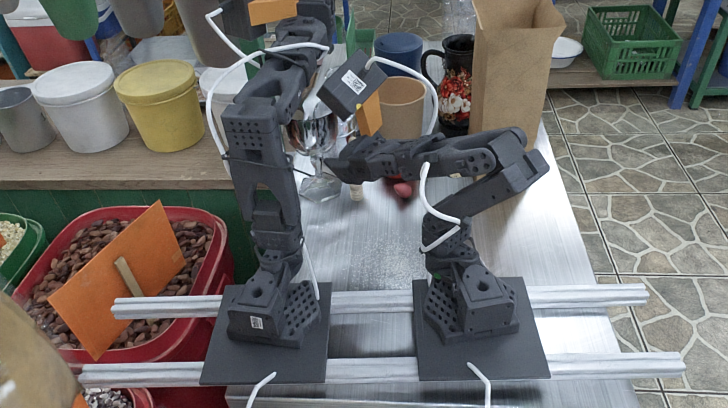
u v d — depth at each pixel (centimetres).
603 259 193.0
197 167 119.9
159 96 114.1
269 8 64.4
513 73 67.6
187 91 118.4
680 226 203.2
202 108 140.3
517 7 74.4
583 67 274.1
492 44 65.5
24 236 102.3
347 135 83.2
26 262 100.4
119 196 122.4
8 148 131.3
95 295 74.1
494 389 56.1
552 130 258.2
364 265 70.8
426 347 57.5
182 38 314.8
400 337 61.8
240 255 132.7
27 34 264.5
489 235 73.6
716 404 149.5
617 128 255.8
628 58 254.5
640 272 187.3
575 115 267.0
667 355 55.5
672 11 284.5
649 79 260.3
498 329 57.0
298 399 56.7
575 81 263.6
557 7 374.0
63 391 59.8
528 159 45.4
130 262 78.5
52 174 121.5
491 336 57.7
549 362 56.2
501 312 53.6
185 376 57.4
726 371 156.8
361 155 59.5
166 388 87.5
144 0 100.1
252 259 133.4
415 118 86.5
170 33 369.9
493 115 71.9
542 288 63.3
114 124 126.5
